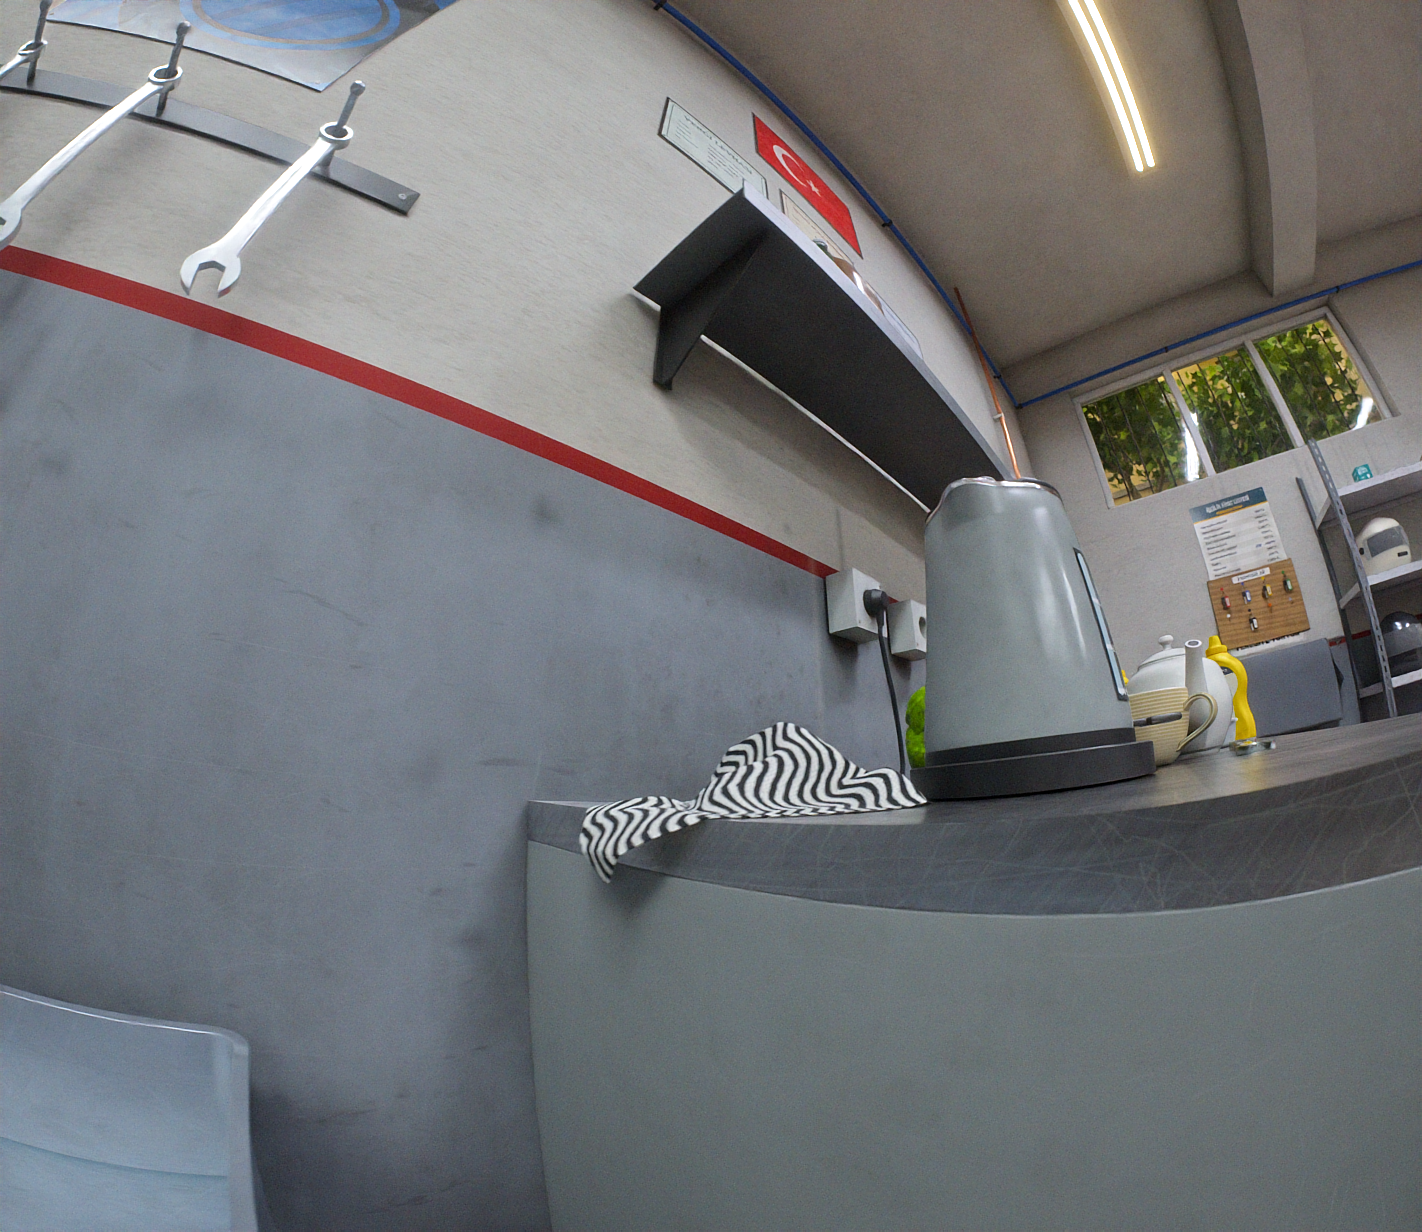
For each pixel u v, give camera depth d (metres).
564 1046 0.285
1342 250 1.286
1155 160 1.391
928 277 2.006
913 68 1.337
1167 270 1.979
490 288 0.456
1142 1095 0.087
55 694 0.154
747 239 0.537
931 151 1.686
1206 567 1.934
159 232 0.209
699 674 0.547
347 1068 0.222
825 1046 0.166
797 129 1.445
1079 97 1.277
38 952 0.096
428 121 0.418
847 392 0.798
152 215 0.201
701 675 0.549
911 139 1.646
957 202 1.913
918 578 1.019
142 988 0.145
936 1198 0.112
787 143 1.292
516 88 0.530
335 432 0.329
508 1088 0.294
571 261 0.544
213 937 0.195
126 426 0.205
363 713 0.312
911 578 0.993
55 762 0.145
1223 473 1.908
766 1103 0.174
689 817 0.247
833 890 0.185
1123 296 2.231
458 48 0.460
